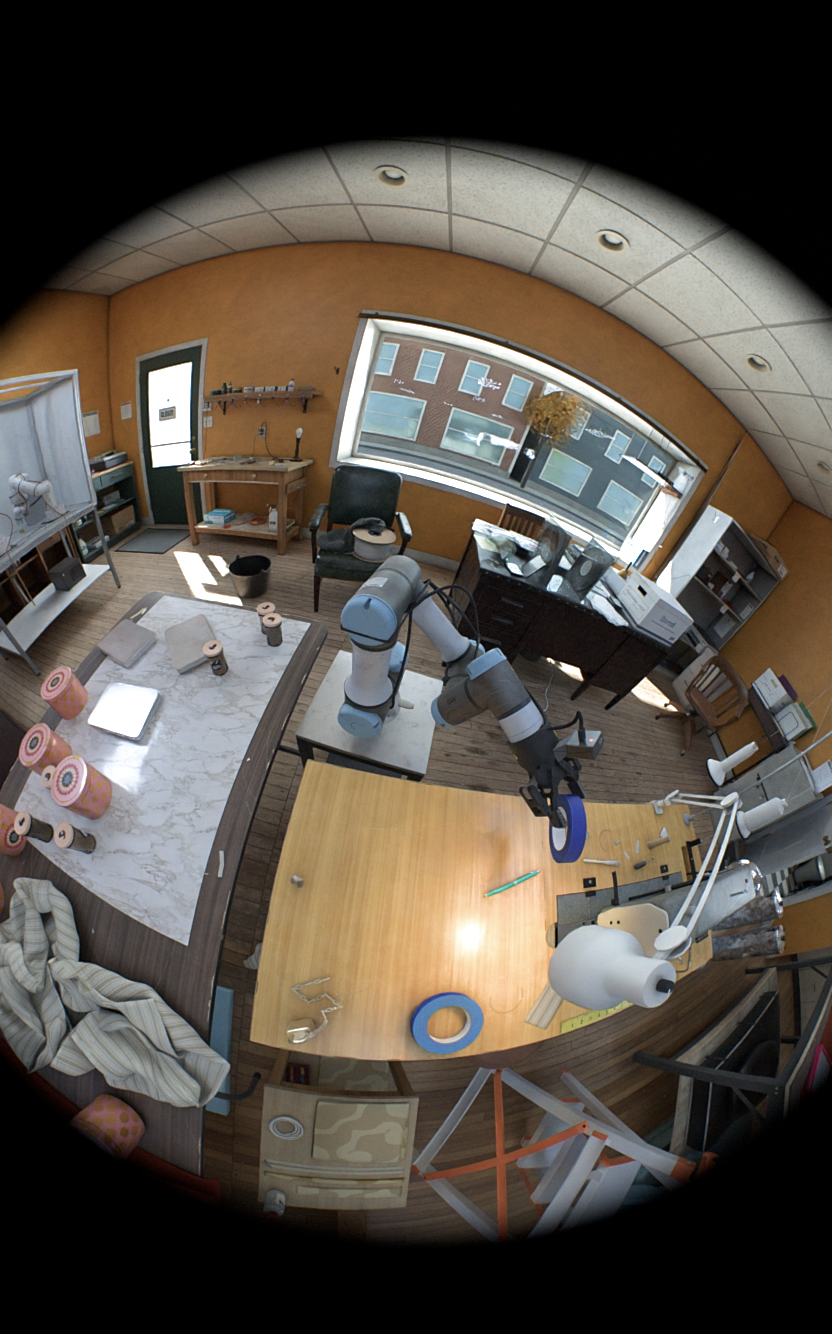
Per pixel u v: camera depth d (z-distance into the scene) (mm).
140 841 345
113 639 547
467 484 2466
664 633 1498
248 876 892
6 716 406
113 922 225
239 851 417
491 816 573
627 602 1588
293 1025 221
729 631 2319
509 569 1388
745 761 1916
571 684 2206
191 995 212
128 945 214
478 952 386
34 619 876
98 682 483
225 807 457
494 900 458
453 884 466
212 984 243
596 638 1614
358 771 564
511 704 410
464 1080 479
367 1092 265
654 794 1705
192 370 1060
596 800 1558
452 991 330
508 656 1808
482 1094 425
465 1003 306
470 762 1523
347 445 2093
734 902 283
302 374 1357
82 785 283
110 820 335
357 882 429
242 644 706
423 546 2697
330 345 1172
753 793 1342
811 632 1236
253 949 710
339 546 1630
